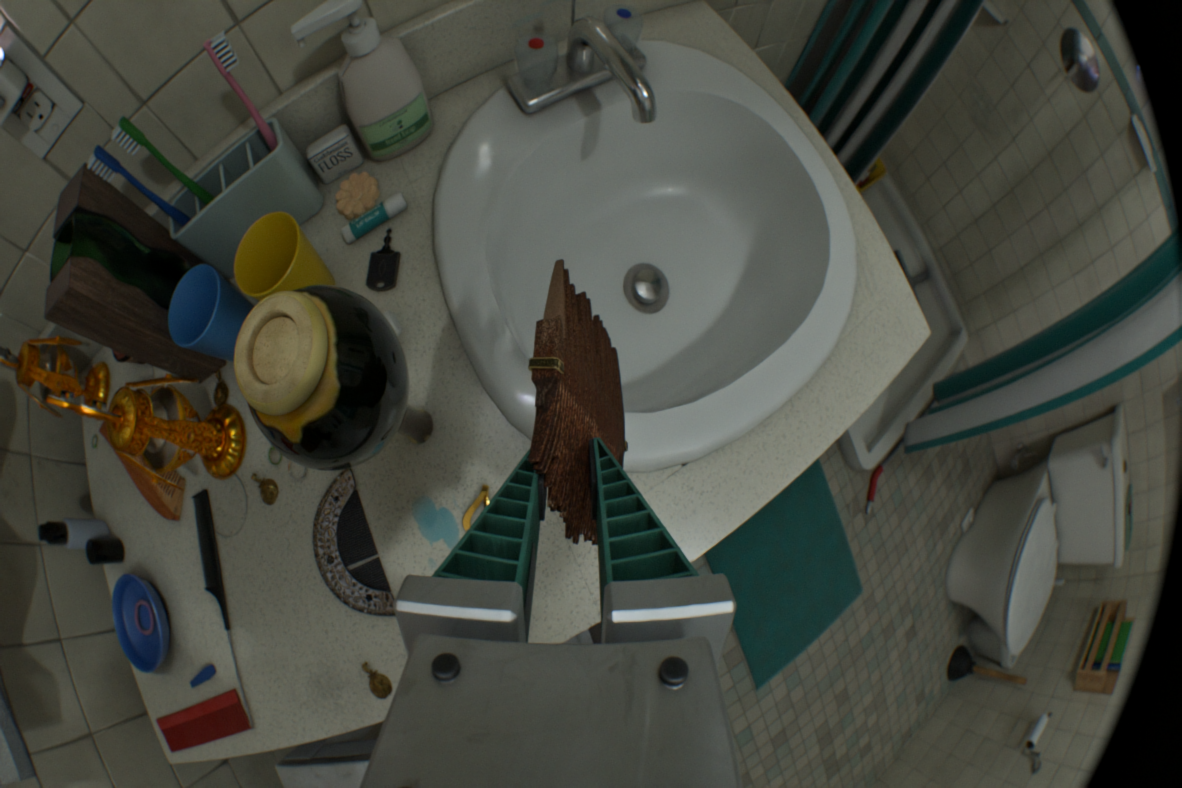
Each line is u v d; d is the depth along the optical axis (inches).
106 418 8.16
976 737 17.63
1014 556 20.27
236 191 12.73
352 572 12.90
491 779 2.19
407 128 15.07
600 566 5.10
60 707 8.68
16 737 4.68
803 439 12.32
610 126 16.46
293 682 12.27
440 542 12.97
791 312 14.78
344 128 14.72
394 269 14.99
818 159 14.01
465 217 14.79
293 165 13.59
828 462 40.71
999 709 16.72
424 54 14.69
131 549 13.93
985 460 35.85
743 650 37.27
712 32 16.55
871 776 28.95
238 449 14.04
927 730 27.34
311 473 13.87
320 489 13.71
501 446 13.43
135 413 9.43
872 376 12.38
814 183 13.91
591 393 7.71
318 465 6.90
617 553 4.64
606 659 2.99
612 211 20.13
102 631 13.62
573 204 19.53
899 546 36.68
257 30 10.95
